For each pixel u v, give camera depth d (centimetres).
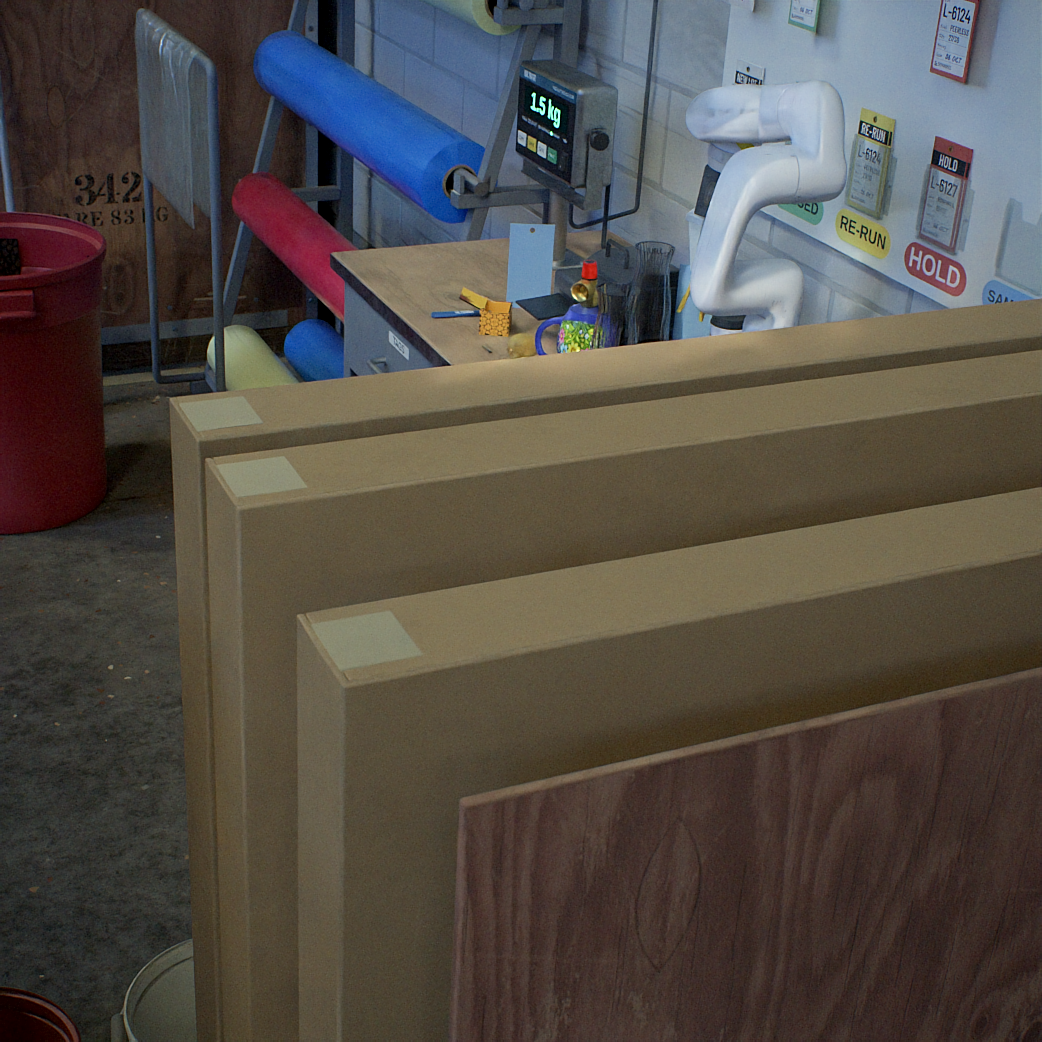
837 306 283.5
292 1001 170.8
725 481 164.6
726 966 131.0
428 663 121.9
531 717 127.3
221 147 489.4
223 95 483.0
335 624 126.1
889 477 173.7
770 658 135.3
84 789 316.6
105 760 325.3
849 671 139.9
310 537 147.3
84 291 393.0
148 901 288.7
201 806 178.6
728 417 167.0
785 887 129.8
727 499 165.7
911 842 134.0
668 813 120.7
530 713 127.0
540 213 386.2
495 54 396.2
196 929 191.8
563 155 308.7
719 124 236.3
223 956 177.2
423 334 288.5
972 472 178.5
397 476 150.4
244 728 153.4
